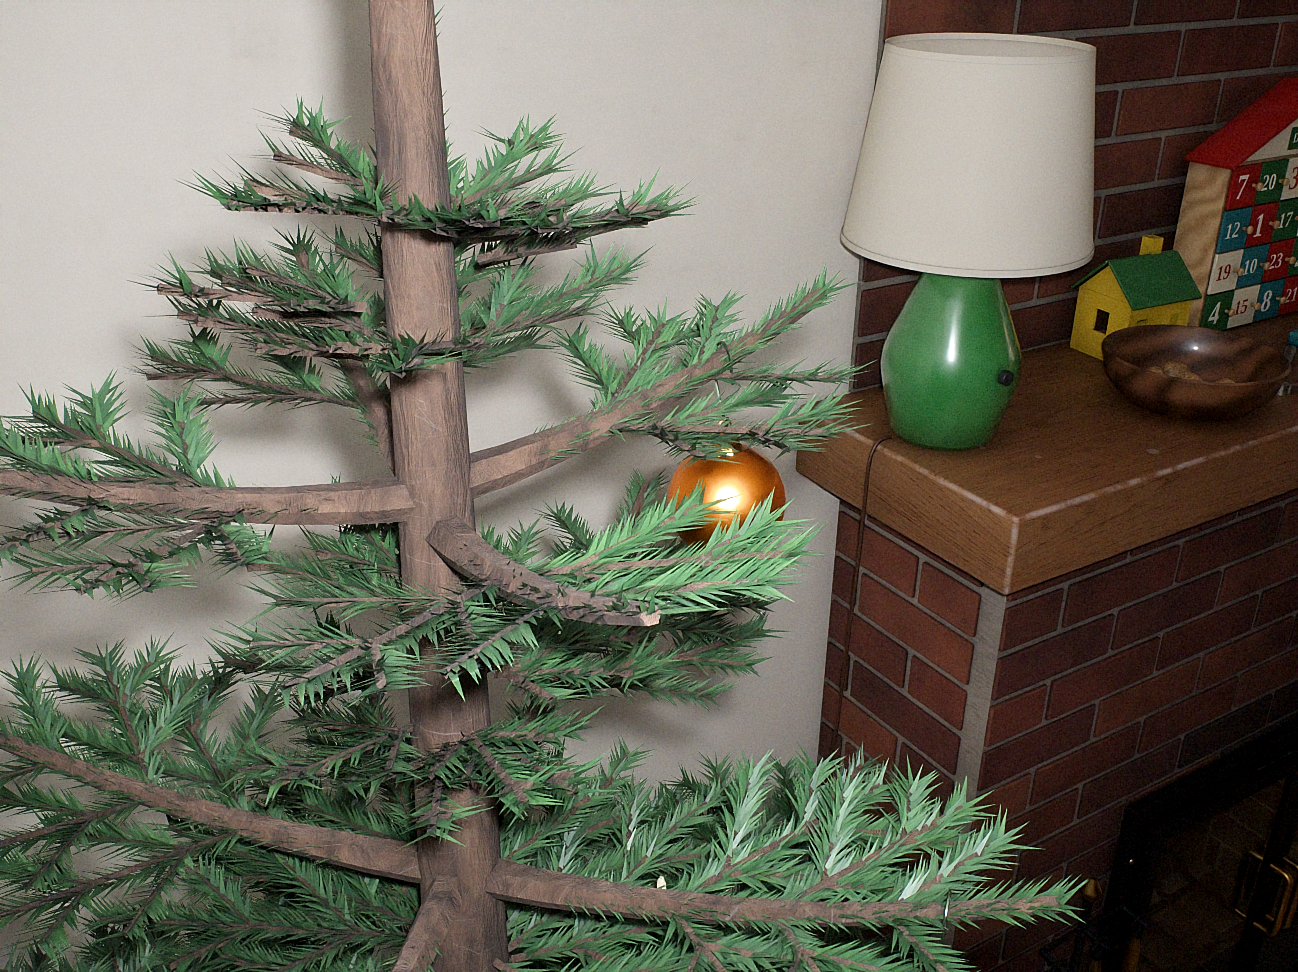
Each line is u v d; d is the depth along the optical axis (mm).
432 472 449
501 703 1445
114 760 572
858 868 504
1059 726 1544
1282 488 1493
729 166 1333
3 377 1032
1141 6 1549
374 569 498
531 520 1370
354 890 582
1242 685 1760
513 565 406
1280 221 1738
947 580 1459
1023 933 1692
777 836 542
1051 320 1682
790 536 1594
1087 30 1521
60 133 987
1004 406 1372
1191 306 1739
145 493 406
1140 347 1588
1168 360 1589
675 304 1363
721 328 533
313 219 1119
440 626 378
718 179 1331
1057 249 1233
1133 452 1390
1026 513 1253
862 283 1482
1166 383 1429
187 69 1018
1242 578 1645
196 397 478
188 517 417
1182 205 1716
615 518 1431
